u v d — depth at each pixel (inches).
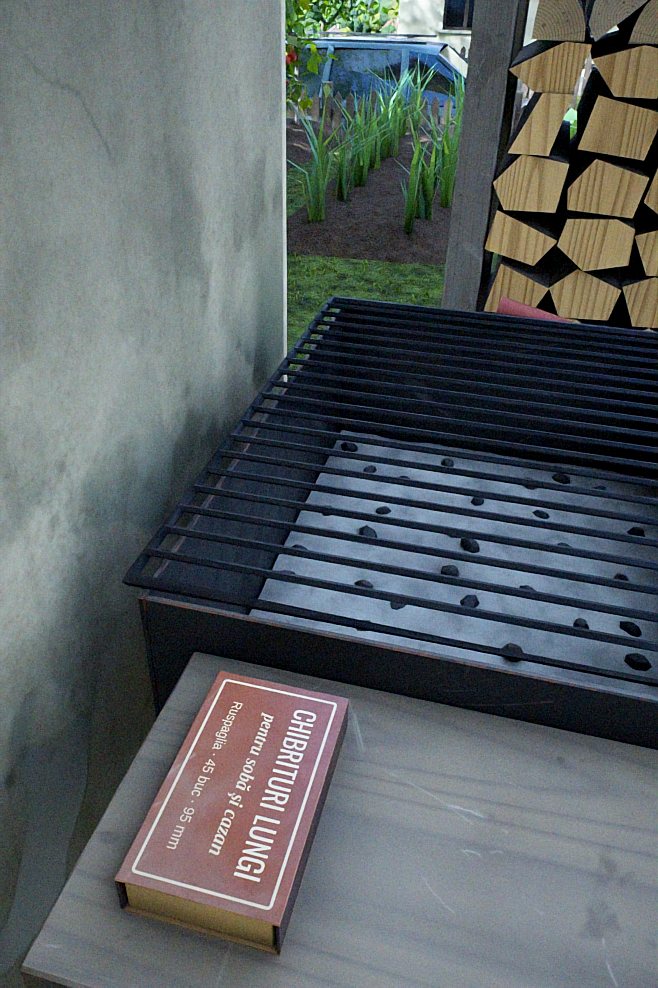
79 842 22.02
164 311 21.82
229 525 21.11
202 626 16.34
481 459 20.71
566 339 27.30
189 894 11.50
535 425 31.44
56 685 19.31
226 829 12.37
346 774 14.27
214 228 24.32
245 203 26.58
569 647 23.29
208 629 16.34
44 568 17.89
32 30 14.47
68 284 16.97
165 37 19.37
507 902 12.38
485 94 53.87
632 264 61.63
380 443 21.25
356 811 13.66
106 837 13.16
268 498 18.86
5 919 18.74
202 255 23.75
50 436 17.25
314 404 23.15
